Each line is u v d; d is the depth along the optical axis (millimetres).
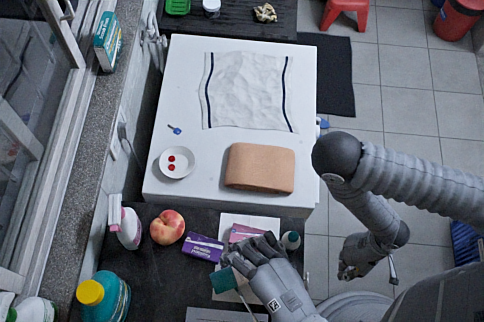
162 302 1148
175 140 1373
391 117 2423
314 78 1490
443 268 2078
